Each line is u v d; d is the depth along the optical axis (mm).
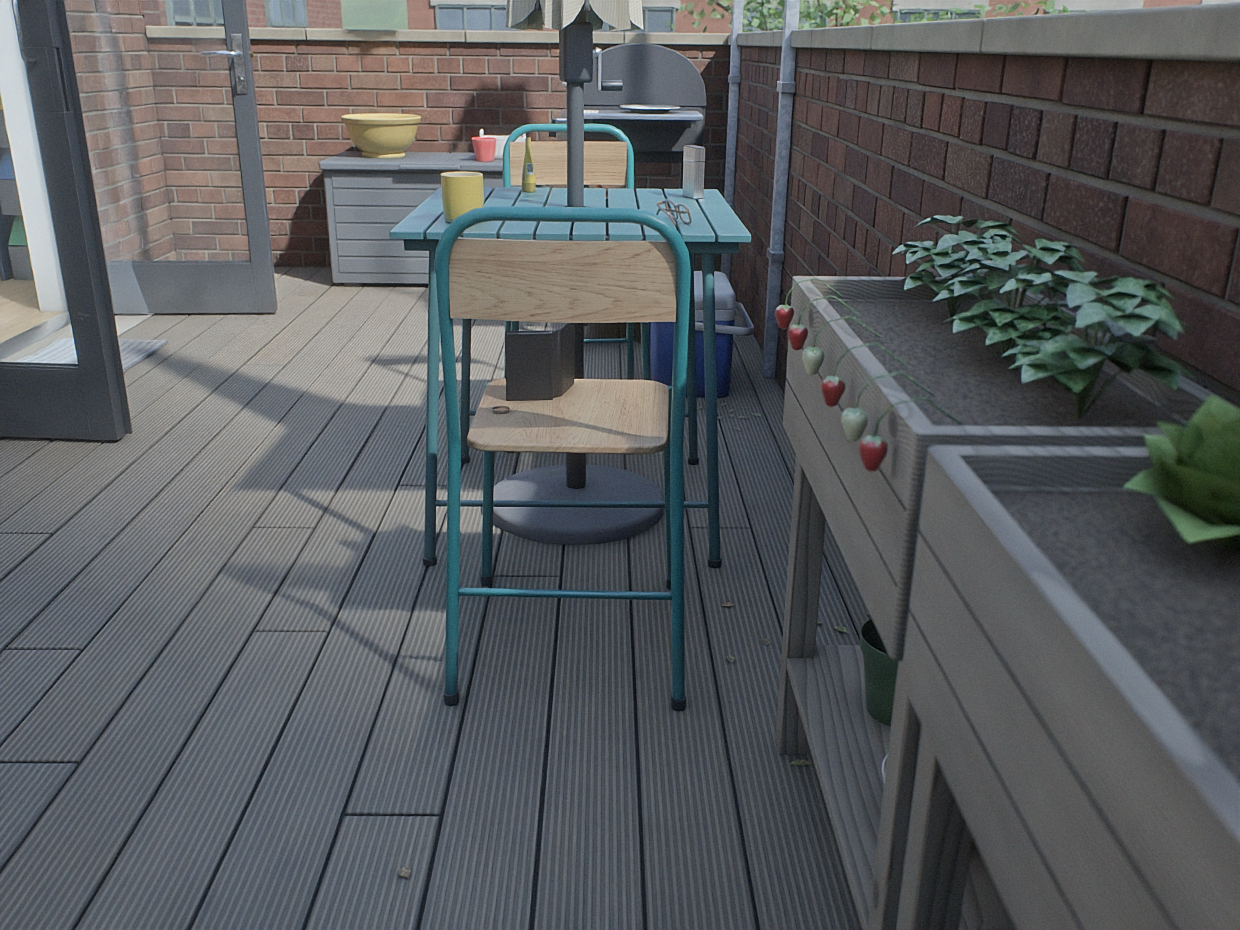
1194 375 1117
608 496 2647
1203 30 1058
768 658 2063
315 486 2832
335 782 1707
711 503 2369
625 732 1838
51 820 1620
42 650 2065
